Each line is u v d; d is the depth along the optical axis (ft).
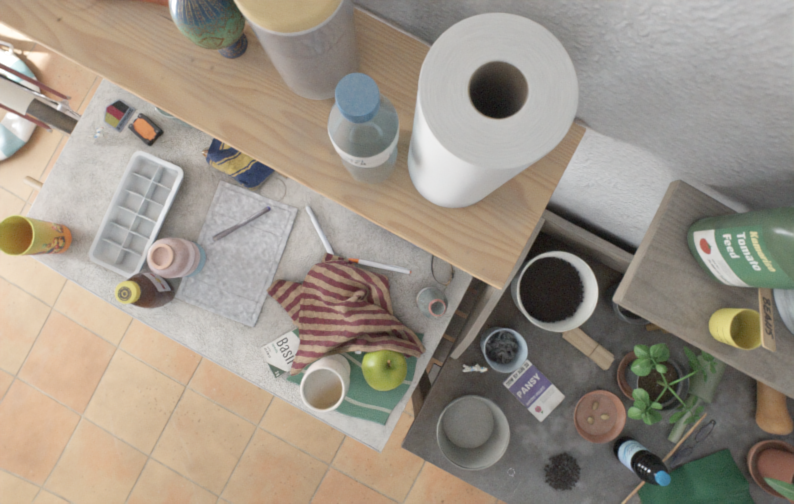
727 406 3.389
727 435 3.377
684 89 1.346
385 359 2.983
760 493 3.355
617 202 2.522
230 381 6.171
